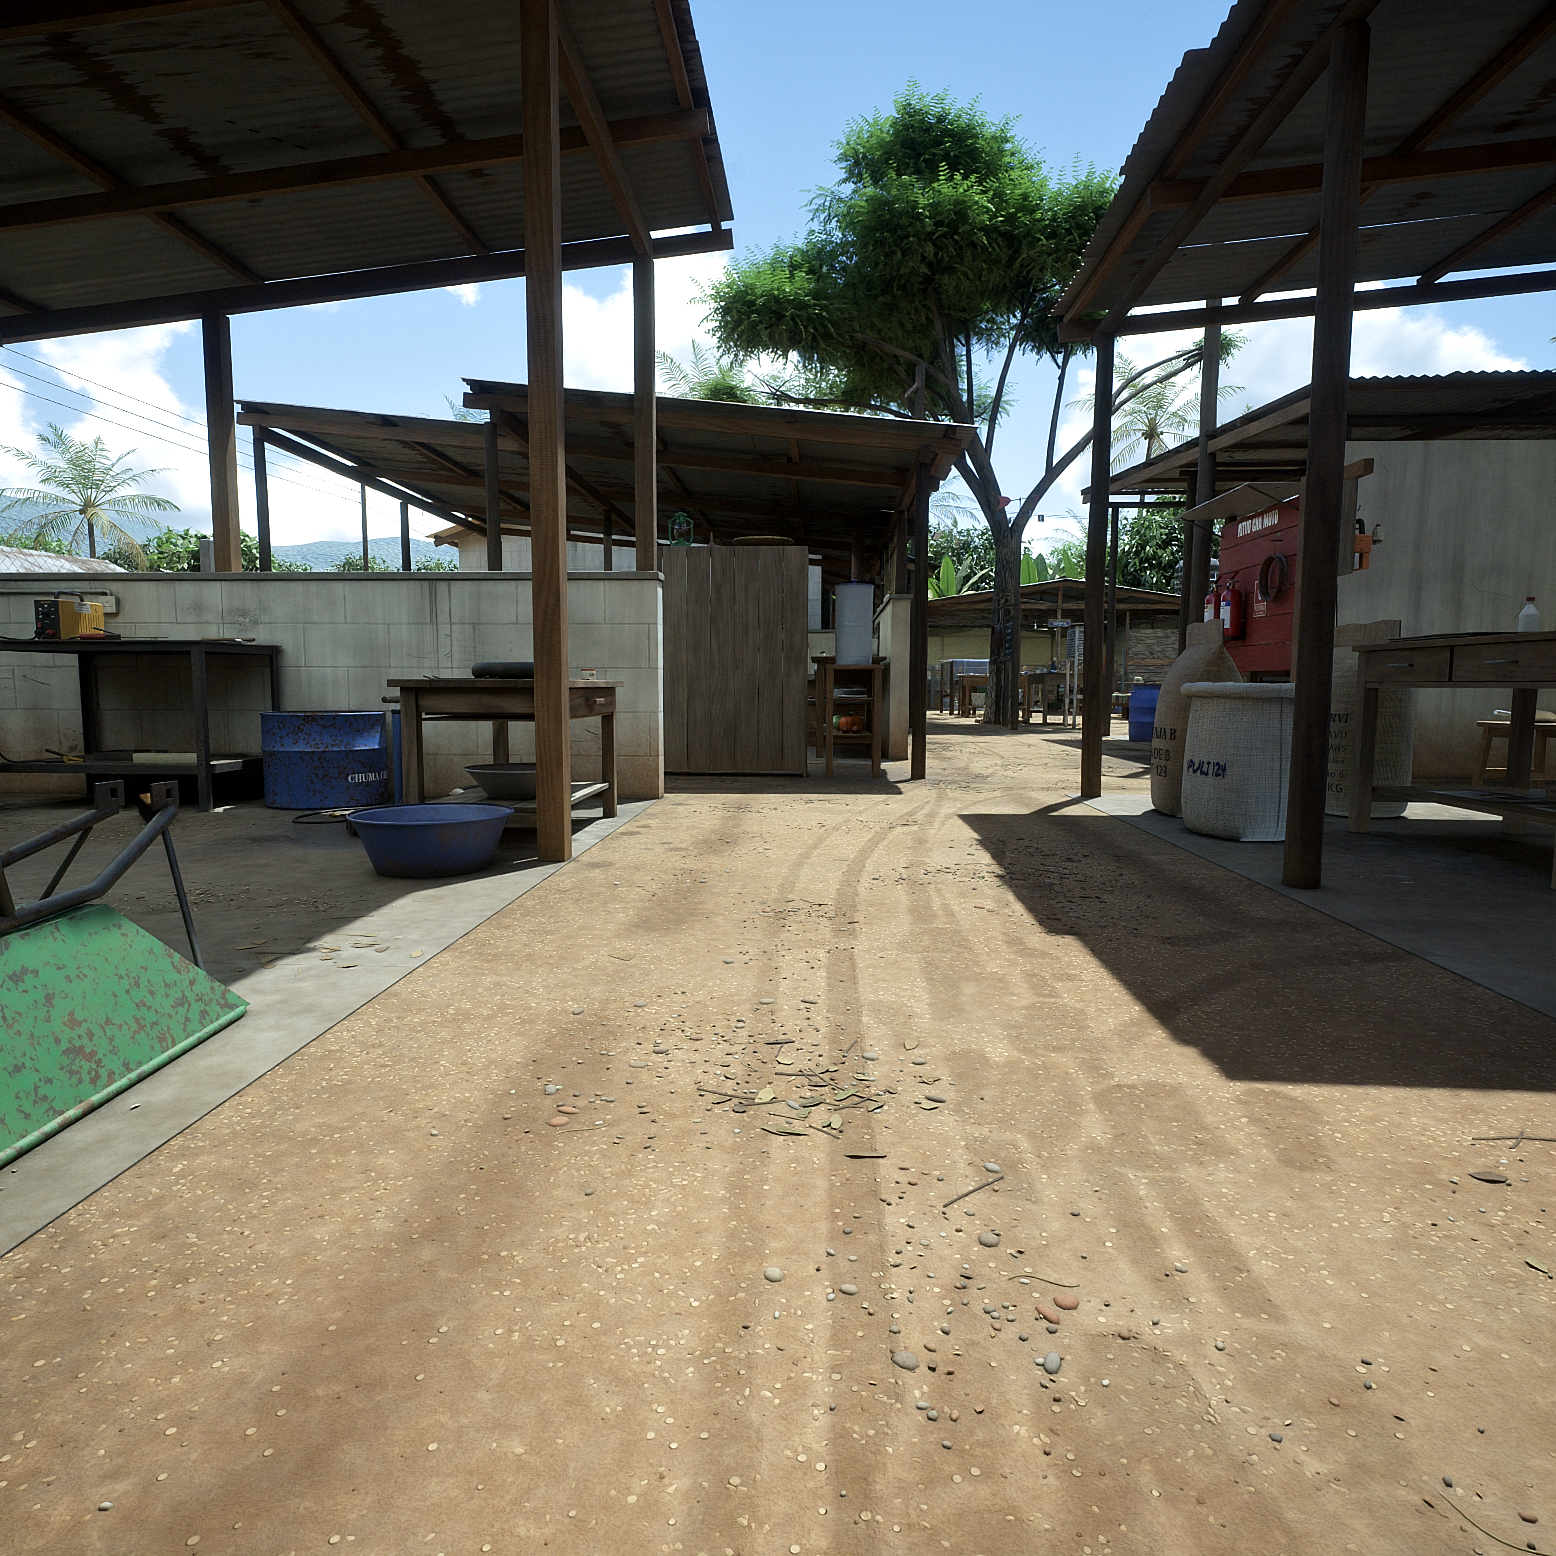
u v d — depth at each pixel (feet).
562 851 11.161
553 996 6.406
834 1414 2.746
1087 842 12.691
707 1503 2.446
